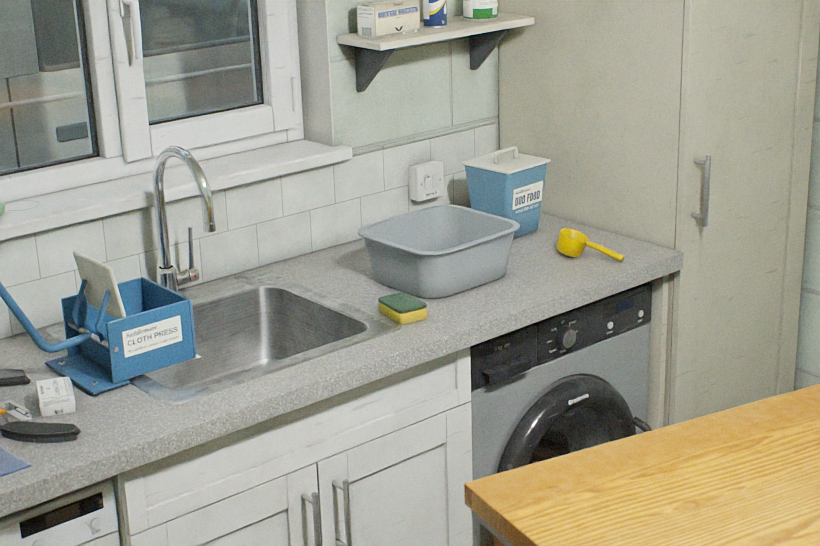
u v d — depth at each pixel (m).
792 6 3.132
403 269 2.812
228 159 3.022
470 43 3.296
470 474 2.809
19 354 2.587
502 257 2.883
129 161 2.873
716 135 3.061
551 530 1.751
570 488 1.857
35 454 2.175
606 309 3.012
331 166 3.105
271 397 2.358
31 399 2.383
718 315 3.239
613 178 3.172
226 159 3.023
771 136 3.203
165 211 2.756
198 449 2.330
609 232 3.200
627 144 3.112
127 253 2.807
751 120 3.135
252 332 2.918
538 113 3.314
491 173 3.122
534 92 3.307
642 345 3.140
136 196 2.758
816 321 3.436
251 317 2.909
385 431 2.616
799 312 3.471
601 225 3.240
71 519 2.225
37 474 2.108
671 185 3.039
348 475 2.580
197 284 2.941
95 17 2.764
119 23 2.778
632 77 3.051
